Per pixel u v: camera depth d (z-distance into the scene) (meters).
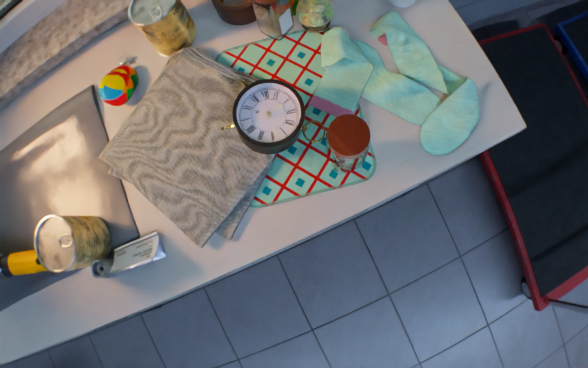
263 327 1.361
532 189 1.199
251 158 0.557
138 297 0.556
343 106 0.572
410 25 0.591
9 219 0.590
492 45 1.285
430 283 1.344
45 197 0.590
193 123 0.568
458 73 0.574
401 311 1.337
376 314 1.342
